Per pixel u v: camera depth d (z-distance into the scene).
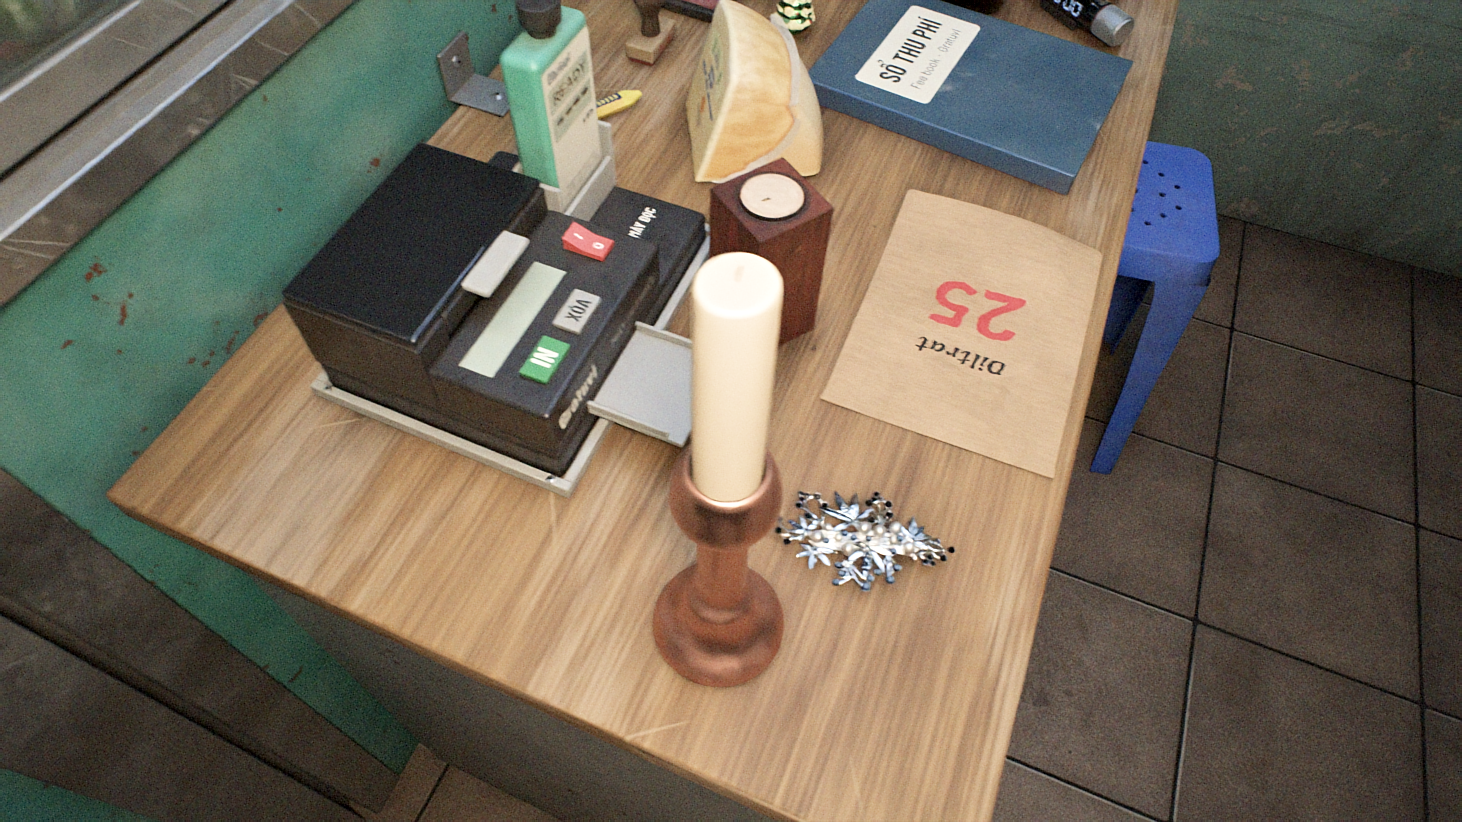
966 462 0.575
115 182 0.495
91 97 0.488
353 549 0.537
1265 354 1.587
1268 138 1.632
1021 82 0.765
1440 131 1.512
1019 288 0.652
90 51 0.480
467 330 0.538
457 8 0.747
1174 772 1.189
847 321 0.640
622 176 0.724
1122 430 1.361
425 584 0.525
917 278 0.662
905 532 0.536
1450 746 1.210
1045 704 1.238
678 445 0.546
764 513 0.363
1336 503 1.419
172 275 0.567
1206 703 1.240
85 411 0.540
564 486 0.551
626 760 0.632
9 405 0.494
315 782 1.057
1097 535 1.384
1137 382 1.280
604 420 0.578
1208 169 1.194
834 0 0.868
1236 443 1.481
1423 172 1.572
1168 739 1.212
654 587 0.525
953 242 0.676
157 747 0.717
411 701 0.856
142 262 0.543
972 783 0.465
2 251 0.451
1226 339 1.605
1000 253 0.667
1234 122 1.635
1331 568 1.356
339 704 0.958
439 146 0.744
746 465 0.338
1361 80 1.499
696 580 0.464
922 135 0.745
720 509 0.355
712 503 0.355
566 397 0.517
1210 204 1.156
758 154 0.699
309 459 0.572
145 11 0.501
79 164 0.478
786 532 0.546
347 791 1.041
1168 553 1.368
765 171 0.557
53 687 0.599
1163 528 1.392
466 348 0.530
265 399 0.599
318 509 0.552
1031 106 0.747
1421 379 1.558
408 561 0.533
